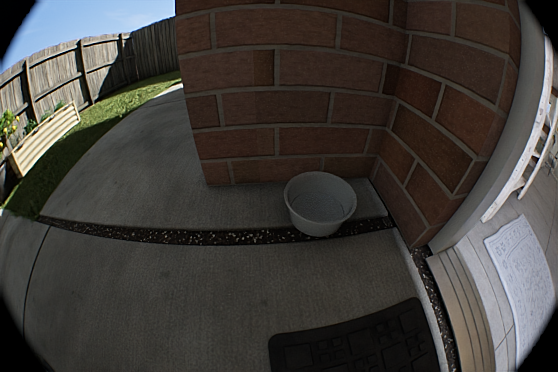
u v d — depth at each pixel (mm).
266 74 330
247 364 190
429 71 240
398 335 202
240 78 329
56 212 356
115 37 2286
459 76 175
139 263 306
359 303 270
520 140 115
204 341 212
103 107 1750
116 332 173
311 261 342
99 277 251
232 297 282
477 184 214
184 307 255
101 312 192
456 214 267
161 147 681
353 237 383
